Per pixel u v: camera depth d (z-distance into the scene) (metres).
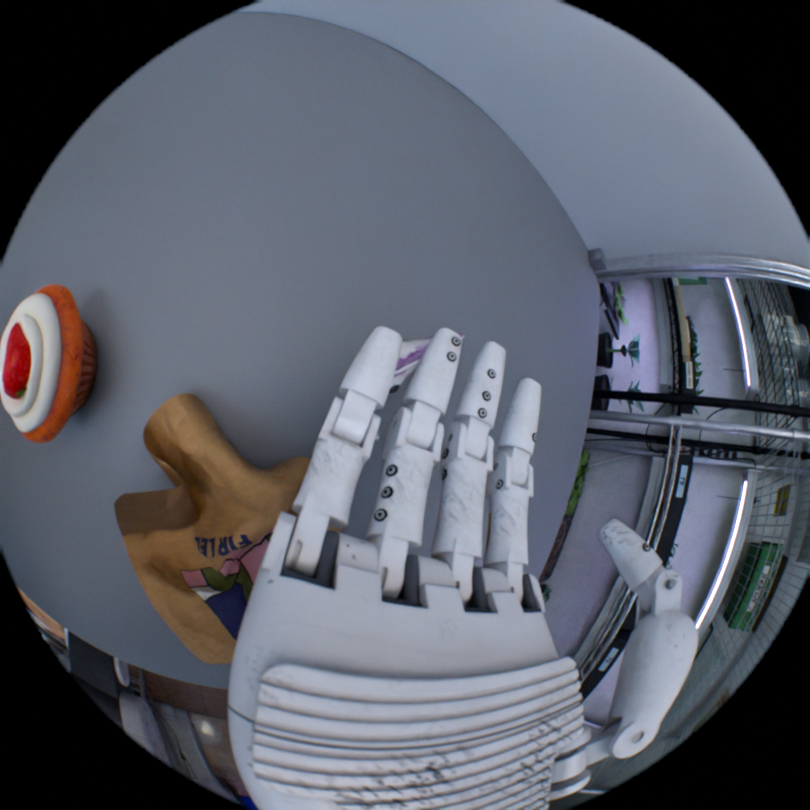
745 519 0.288
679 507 0.474
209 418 0.108
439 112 0.213
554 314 0.359
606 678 0.491
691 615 0.376
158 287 0.104
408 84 0.180
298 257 0.155
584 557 0.875
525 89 0.187
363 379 0.079
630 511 0.803
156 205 0.086
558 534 0.892
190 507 0.100
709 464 0.564
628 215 0.338
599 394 0.659
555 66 0.111
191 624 0.085
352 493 0.067
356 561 0.054
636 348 0.789
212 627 0.093
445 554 0.070
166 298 0.108
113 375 0.091
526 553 0.077
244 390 0.145
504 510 0.085
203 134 0.086
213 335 0.130
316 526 0.056
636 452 0.834
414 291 0.211
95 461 0.083
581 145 0.253
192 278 0.117
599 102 0.142
